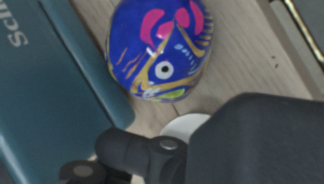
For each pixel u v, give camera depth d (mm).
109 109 407
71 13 420
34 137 320
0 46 333
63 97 362
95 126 377
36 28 373
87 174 184
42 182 309
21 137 311
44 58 364
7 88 320
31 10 378
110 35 350
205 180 54
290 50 396
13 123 311
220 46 402
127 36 336
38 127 327
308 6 1170
